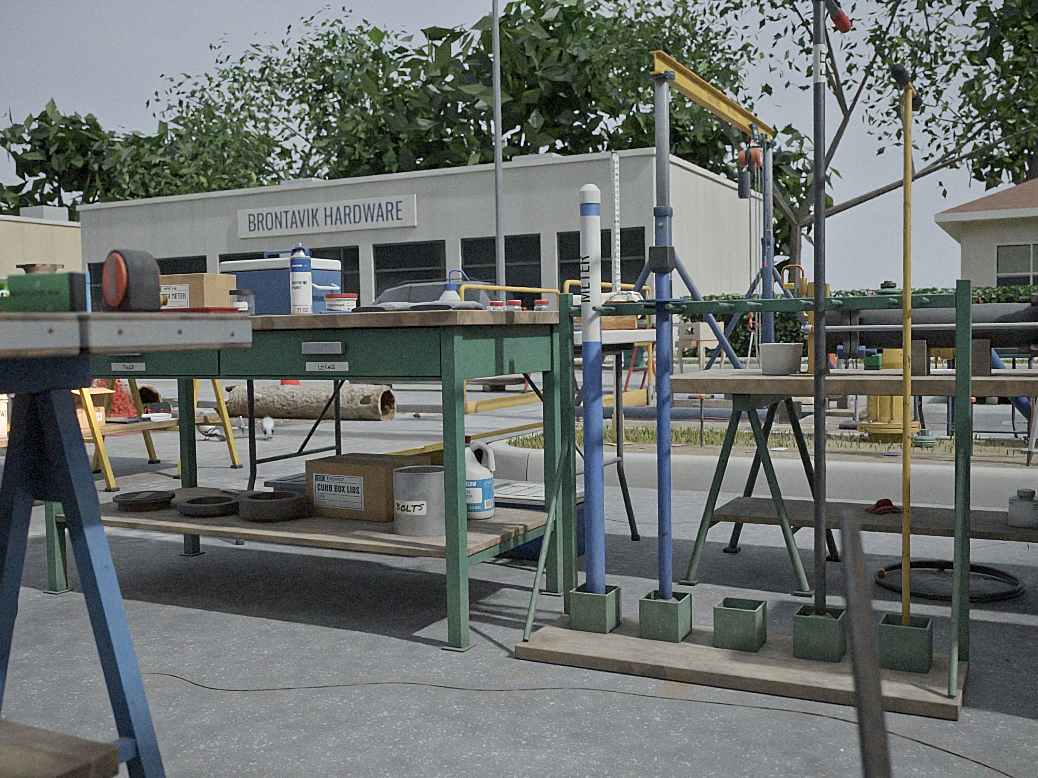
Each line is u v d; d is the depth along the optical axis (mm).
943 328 2761
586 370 2504
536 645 2418
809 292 2955
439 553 2517
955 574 2116
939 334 2838
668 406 2433
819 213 2245
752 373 3207
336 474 2975
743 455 4933
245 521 2955
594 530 2522
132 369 2937
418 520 2685
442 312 2435
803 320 3157
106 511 3170
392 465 2910
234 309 2982
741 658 2295
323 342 2600
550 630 2536
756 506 3242
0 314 983
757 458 3459
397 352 2530
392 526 2835
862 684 709
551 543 2998
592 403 2503
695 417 7482
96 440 5087
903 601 2223
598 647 2394
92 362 3008
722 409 7390
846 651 2329
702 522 3063
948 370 3125
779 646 2375
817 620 2265
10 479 1372
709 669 2226
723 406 9299
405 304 2668
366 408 8878
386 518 2892
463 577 2503
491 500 2928
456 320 2420
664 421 2432
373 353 2562
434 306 2517
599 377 2505
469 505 2897
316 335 2638
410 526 2691
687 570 3098
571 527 2651
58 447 1326
